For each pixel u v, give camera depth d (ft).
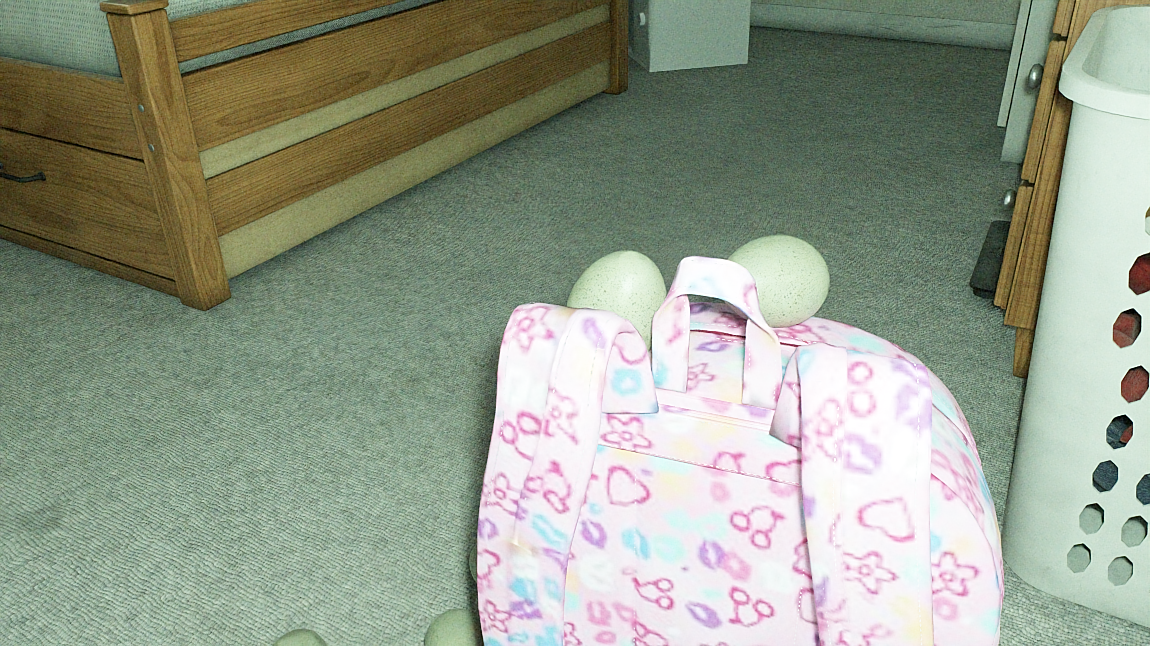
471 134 6.839
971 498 1.654
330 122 5.614
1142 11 3.139
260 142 5.197
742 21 9.063
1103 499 2.872
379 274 5.396
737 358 1.828
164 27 4.441
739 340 1.909
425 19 6.092
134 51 4.381
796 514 1.757
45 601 3.237
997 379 4.292
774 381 1.641
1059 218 2.650
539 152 7.158
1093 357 2.677
